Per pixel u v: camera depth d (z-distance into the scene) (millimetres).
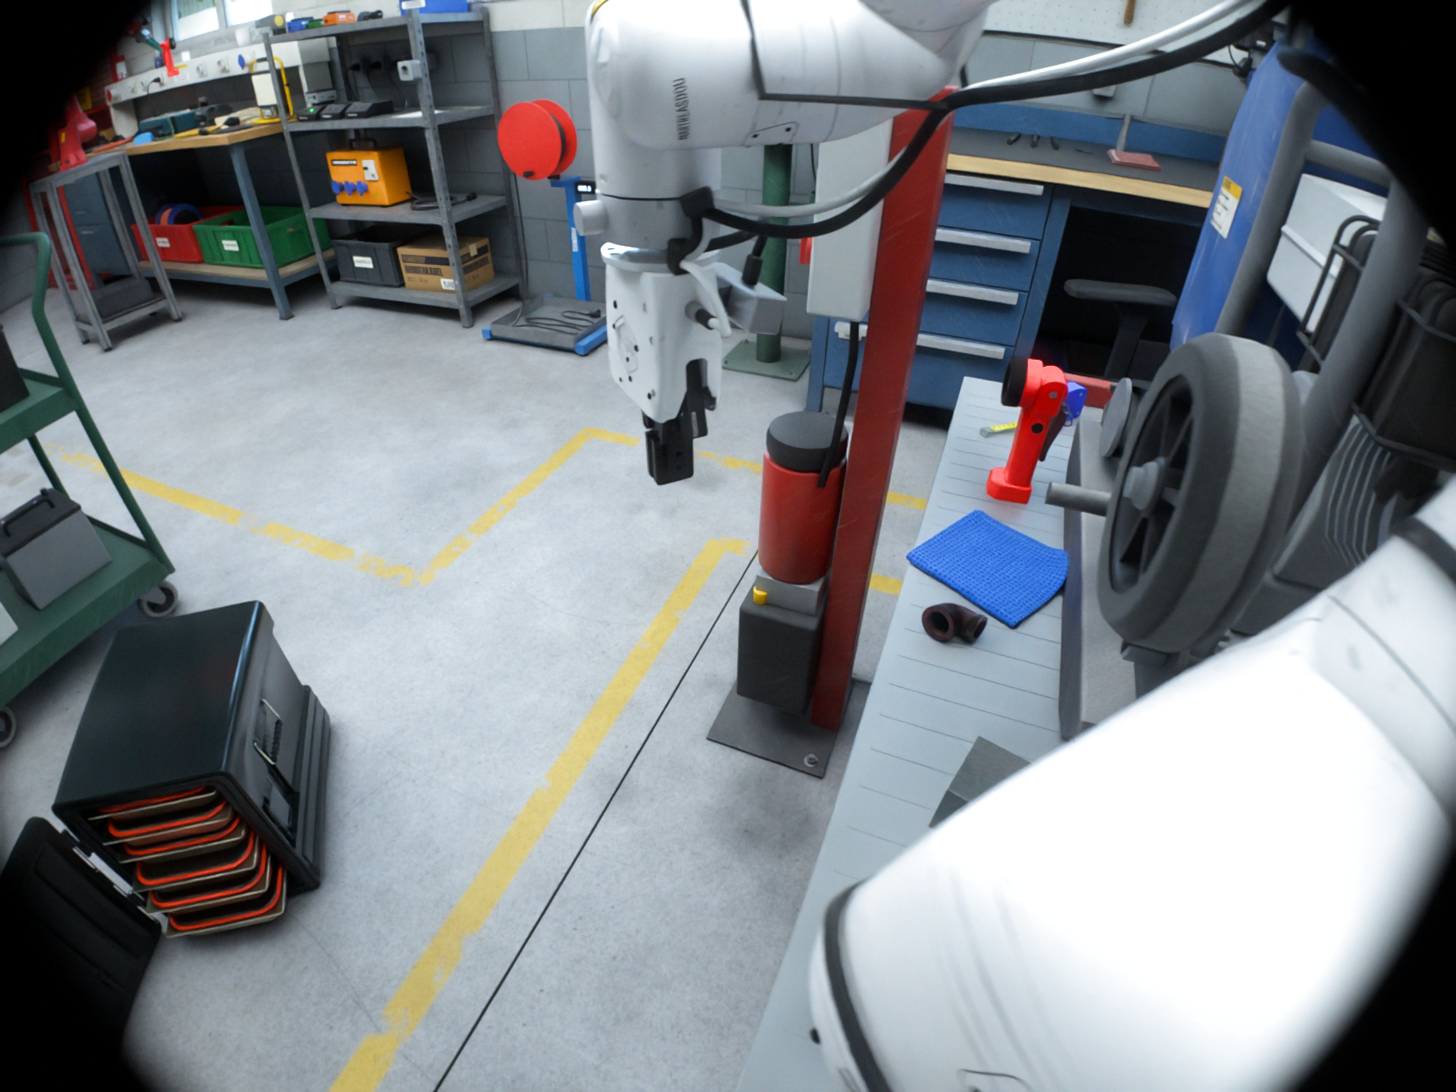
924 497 2049
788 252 2816
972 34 224
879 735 607
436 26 2749
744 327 446
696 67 275
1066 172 1667
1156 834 99
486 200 3055
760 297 433
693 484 2096
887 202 771
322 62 2972
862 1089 180
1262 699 120
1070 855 105
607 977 1016
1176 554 256
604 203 393
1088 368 2275
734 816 1238
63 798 817
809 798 1267
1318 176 526
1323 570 450
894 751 593
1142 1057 86
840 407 920
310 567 1773
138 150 2892
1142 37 1913
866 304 828
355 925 1060
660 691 1463
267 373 2759
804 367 2751
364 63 2934
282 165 3504
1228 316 607
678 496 2044
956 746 598
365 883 1119
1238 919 85
